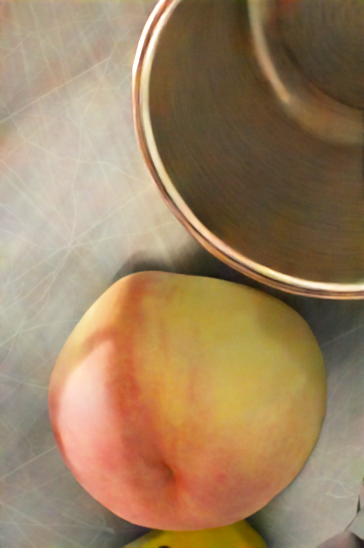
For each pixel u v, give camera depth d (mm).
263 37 373
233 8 364
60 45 395
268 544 464
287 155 359
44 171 418
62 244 429
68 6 388
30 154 416
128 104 398
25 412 467
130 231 419
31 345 452
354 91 372
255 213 326
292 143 366
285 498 452
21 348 454
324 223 332
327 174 358
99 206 418
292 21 367
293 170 354
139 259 423
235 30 367
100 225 421
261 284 414
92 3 385
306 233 326
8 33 398
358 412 426
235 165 336
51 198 422
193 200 310
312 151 368
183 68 321
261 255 311
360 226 331
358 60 367
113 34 388
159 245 418
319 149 371
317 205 341
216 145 333
